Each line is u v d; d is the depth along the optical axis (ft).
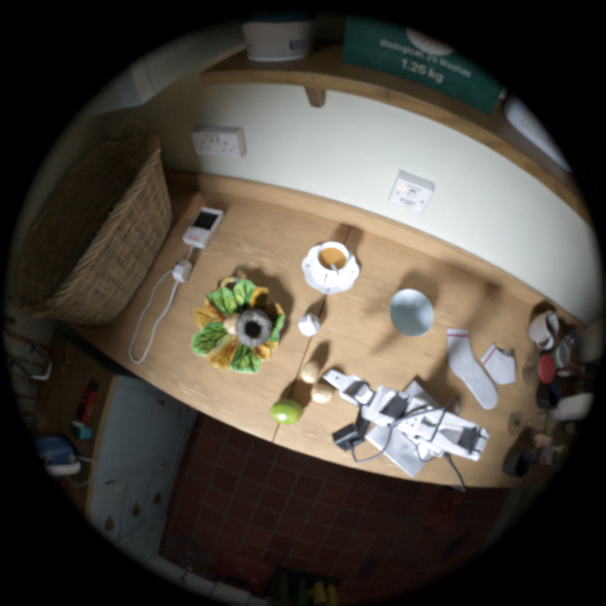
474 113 0.620
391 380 2.000
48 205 1.558
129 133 1.777
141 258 2.045
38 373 1.978
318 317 2.165
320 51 0.759
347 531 3.924
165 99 1.506
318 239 2.387
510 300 2.234
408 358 2.055
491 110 0.603
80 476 1.683
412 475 1.700
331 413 1.922
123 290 1.994
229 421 1.888
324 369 2.028
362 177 1.907
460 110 0.611
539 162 0.564
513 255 1.861
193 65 0.701
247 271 2.280
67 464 1.611
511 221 1.565
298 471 4.375
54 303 1.237
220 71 0.687
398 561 3.569
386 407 1.310
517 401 1.900
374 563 3.590
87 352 2.269
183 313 2.155
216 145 1.867
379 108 1.272
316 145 1.751
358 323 2.144
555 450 1.576
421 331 1.998
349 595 3.242
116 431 2.295
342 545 3.803
